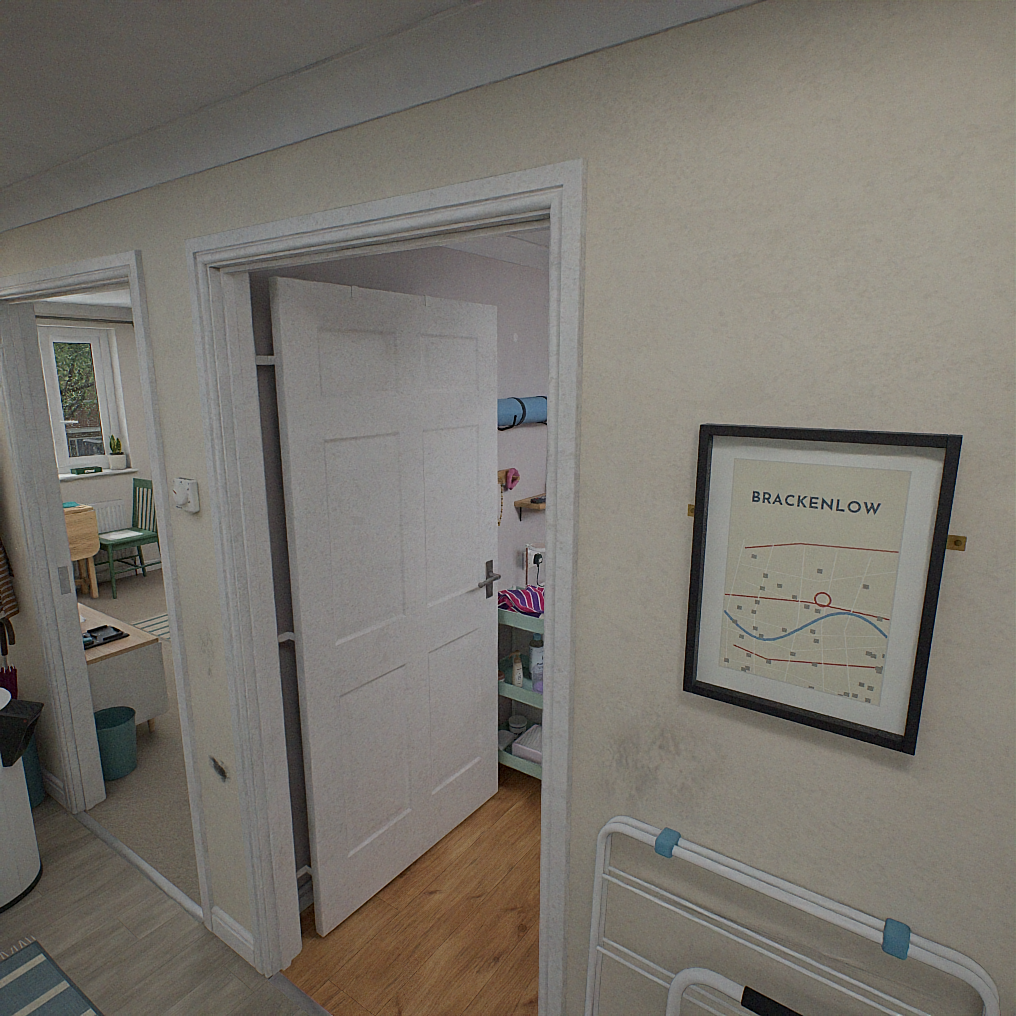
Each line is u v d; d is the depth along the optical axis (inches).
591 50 36.25
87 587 209.76
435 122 43.28
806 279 32.43
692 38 33.47
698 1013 43.76
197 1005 73.66
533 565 123.70
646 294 37.18
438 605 91.77
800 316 32.87
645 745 42.46
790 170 31.99
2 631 98.78
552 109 38.46
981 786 31.95
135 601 202.91
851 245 31.09
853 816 35.70
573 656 44.20
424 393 84.10
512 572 118.64
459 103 41.98
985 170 27.84
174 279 63.70
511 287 107.59
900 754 33.79
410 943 81.67
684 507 38.11
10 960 79.15
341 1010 73.10
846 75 30.03
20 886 88.31
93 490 216.02
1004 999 33.02
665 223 35.88
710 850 40.60
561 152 38.61
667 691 40.85
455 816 101.62
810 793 36.83
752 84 32.28
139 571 231.10
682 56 33.89
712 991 42.83
